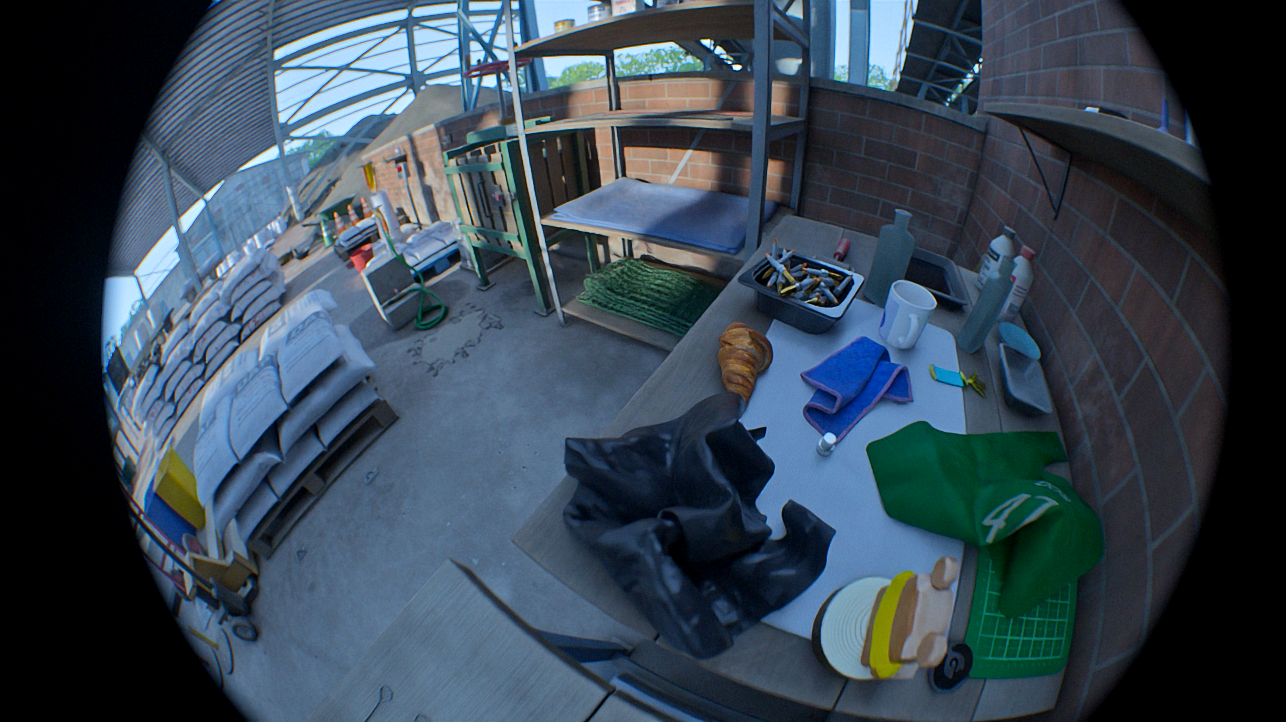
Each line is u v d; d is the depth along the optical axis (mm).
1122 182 149
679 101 1450
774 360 478
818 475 338
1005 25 404
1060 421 321
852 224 1395
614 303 1758
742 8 633
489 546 959
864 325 531
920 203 1157
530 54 1047
